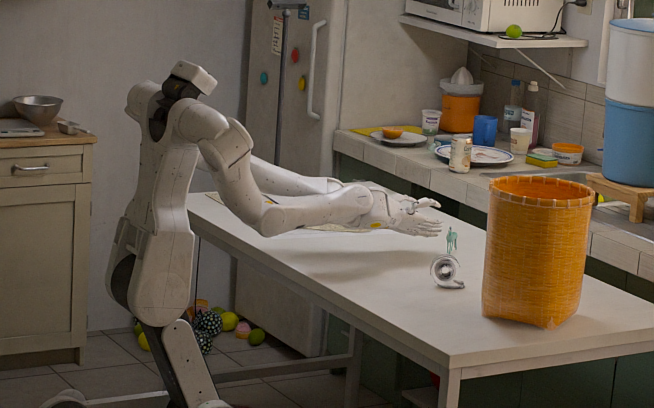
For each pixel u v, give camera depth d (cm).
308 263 433.7
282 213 403.6
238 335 619.0
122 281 407.6
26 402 538.9
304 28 572.0
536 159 530.0
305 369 533.9
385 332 391.2
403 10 570.0
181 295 407.2
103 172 602.1
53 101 576.2
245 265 621.9
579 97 543.9
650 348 402.2
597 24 534.9
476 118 553.1
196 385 419.9
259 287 613.3
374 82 571.1
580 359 390.8
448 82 578.9
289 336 595.8
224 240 461.8
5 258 550.5
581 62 543.3
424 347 377.0
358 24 561.9
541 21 540.4
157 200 402.4
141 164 408.5
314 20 565.7
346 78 564.8
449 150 536.3
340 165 569.2
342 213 418.4
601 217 465.7
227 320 623.3
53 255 559.6
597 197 478.5
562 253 387.2
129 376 570.6
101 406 422.3
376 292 412.1
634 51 455.5
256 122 606.9
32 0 571.3
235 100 623.5
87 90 590.7
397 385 549.2
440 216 494.4
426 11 554.2
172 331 412.4
